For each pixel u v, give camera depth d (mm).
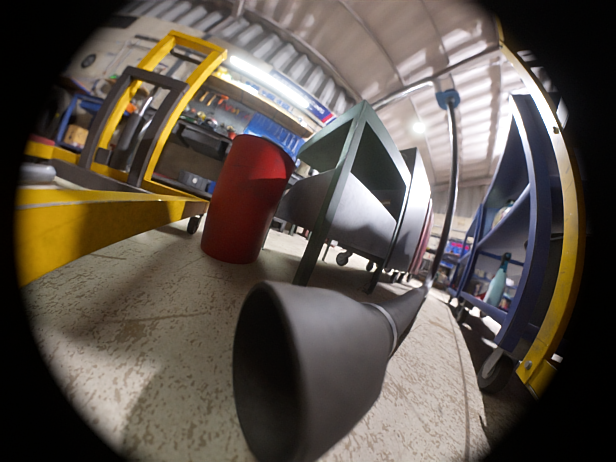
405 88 1282
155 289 139
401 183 520
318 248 308
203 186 1313
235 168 326
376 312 157
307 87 1953
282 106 1841
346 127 359
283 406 71
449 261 1551
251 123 1690
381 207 426
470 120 1468
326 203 306
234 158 326
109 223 61
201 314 155
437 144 2761
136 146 913
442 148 2766
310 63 1835
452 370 117
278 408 68
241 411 55
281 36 1269
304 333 54
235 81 1301
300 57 1632
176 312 131
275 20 907
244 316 133
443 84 1191
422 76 1307
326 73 2085
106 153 170
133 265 142
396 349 202
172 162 1292
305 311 70
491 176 2285
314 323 63
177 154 1300
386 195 722
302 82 1904
